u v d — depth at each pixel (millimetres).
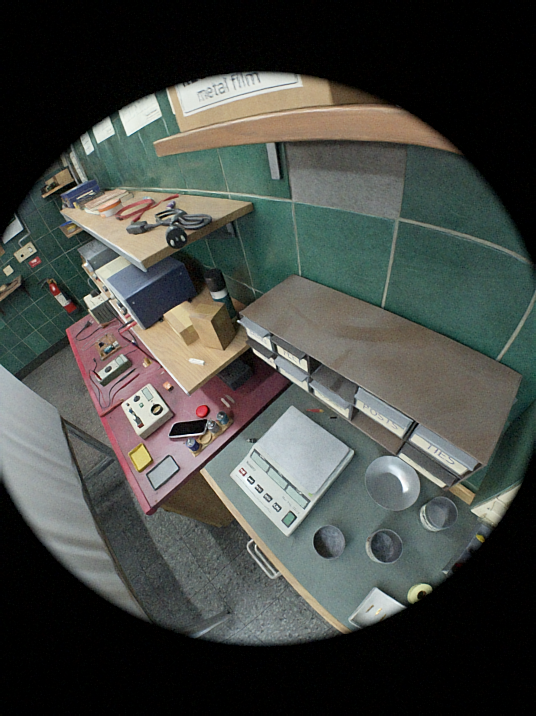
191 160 566
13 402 859
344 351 389
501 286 269
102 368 1273
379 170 299
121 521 1493
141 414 972
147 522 1468
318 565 557
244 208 506
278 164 398
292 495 636
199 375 686
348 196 357
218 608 1116
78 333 1541
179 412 1002
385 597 475
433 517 565
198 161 550
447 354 348
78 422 2099
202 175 576
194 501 971
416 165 259
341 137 134
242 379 1010
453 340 362
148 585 1226
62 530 621
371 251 388
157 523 1456
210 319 642
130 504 1559
